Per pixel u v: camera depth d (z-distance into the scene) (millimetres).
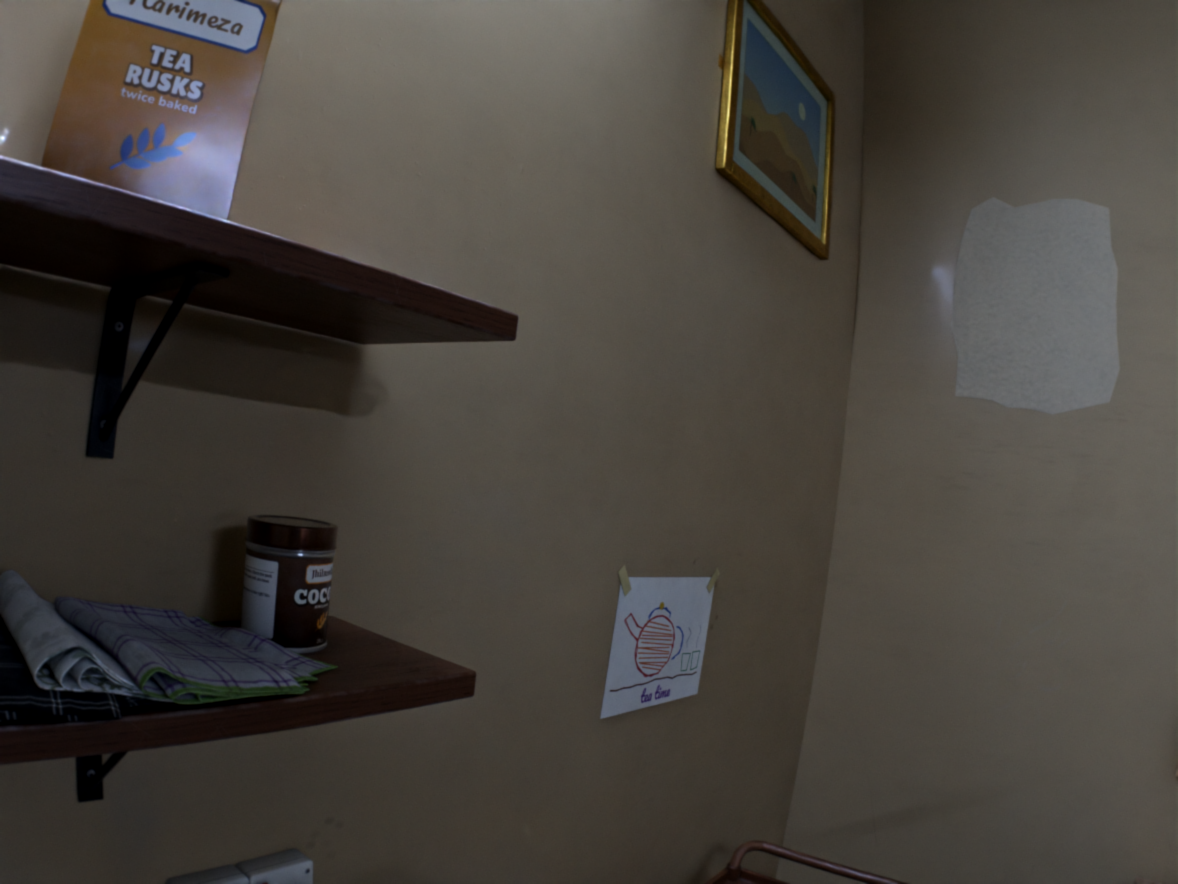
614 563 1083
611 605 1086
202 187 450
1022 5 1599
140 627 478
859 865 1682
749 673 1501
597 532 1045
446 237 788
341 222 682
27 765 473
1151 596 1368
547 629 975
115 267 439
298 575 557
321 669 522
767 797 1671
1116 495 1439
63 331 490
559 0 890
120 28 400
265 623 550
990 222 1651
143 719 373
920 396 1732
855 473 1813
